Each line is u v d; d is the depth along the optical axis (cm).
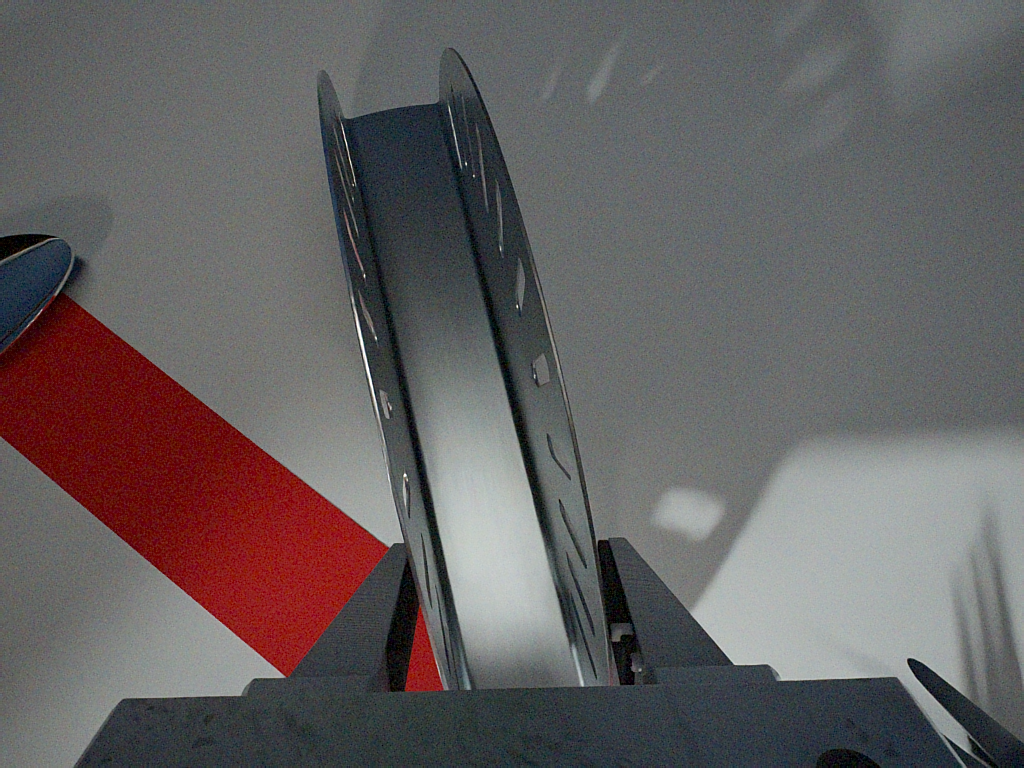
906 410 16.8
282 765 6.5
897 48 19.9
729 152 18.6
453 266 17.0
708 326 17.2
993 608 15.5
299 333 16.7
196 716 7.0
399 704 7.1
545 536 15.2
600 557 12.7
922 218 18.3
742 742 6.6
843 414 16.7
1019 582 15.7
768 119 19.0
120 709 7.1
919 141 19.0
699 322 17.2
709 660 9.8
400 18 19.4
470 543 15.1
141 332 16.5
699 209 18.1
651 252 17.7
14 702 14.2
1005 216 18.4
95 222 17.3
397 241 17.1
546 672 14.5
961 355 17.2
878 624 15.3
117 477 15.5
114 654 14.5
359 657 9.9
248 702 7.2
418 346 16.4
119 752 6.6
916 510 16.1
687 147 18.6
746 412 16.6
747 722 6.8
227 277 17.0
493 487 15.5
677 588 15.4
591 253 17.6
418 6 19.6
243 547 15.2
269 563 15.1
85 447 15.7
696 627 10.5
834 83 19.4
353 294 9.6
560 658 14.5
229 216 17.5
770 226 18.0
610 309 17.2
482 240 15.4
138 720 7.0
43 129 18.0
